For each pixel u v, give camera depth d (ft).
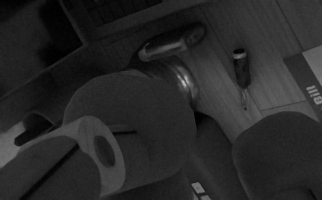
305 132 0.391
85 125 0.285
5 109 2.178
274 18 1.470
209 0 1.515
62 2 1.867
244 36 1.567
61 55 1.870
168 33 1.659
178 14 1.675
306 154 0.371
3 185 0.216
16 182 0.221
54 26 1.855
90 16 1.852
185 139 0.377
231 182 1.776
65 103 1.921
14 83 1.796
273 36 1.505
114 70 2.014
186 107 0.387
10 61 1.788
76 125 0.281
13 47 1.792
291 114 0.413
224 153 1.791
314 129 0.397
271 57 1.548
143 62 1.776
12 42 1.790
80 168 0.260
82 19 1.892
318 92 1.508
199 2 1.539
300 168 0.364
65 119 0.367
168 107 0.354
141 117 0.346
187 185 0.427
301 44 1.462
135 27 1.765
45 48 1.843
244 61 1.579
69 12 1.882
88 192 0.257
